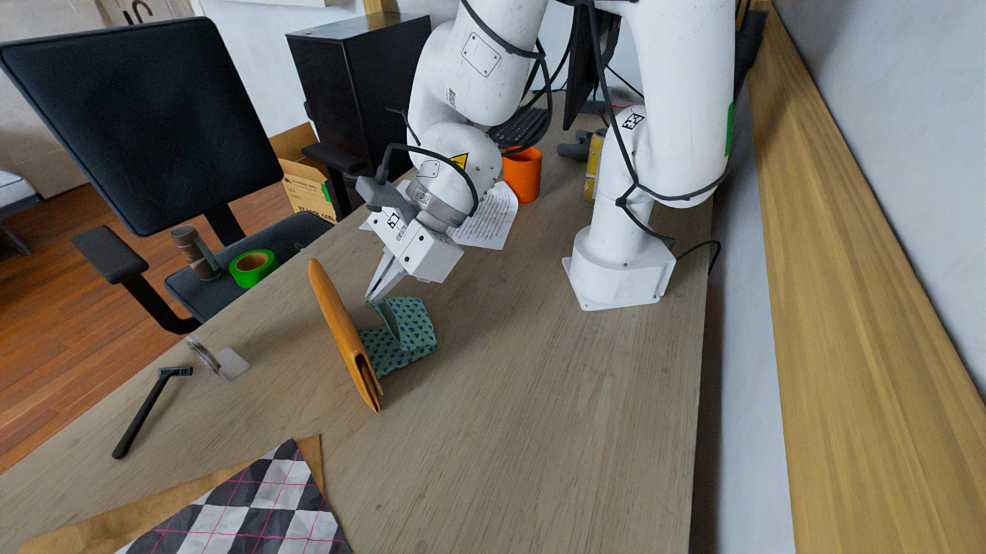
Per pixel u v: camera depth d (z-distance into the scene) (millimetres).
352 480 423
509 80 373
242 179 1176
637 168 446
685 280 660
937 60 268
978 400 162
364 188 395
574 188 898
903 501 140
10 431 1242
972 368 178
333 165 1141
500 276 671
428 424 471
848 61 423
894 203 271
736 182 850
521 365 534
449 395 500
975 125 218
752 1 1071
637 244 572
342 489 417
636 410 482
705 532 448
